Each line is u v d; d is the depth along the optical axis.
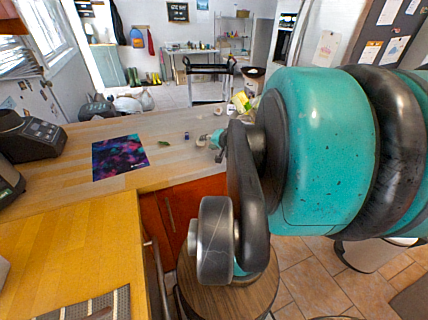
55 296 0.406
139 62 4.392
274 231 0.109
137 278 0.438
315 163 0.075
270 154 0.104
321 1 1.385
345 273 1.304
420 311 1.139
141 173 0.721
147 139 0.914
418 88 0.084
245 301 0.554
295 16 1.619
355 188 0.078
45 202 0.602
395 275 1.304
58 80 1.902
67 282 0.428
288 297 1.184
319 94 0.080
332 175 0.076
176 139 0.921
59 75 1.959
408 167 0.074
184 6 4.097
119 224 0.547
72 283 0.426
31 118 0.770
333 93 0.081
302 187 0.078
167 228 0.910
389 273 1.312
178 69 4.823
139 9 3.843
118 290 0.415
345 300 1.179
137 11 3.849
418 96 0.084
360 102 0.079
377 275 1.300
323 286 1.237
